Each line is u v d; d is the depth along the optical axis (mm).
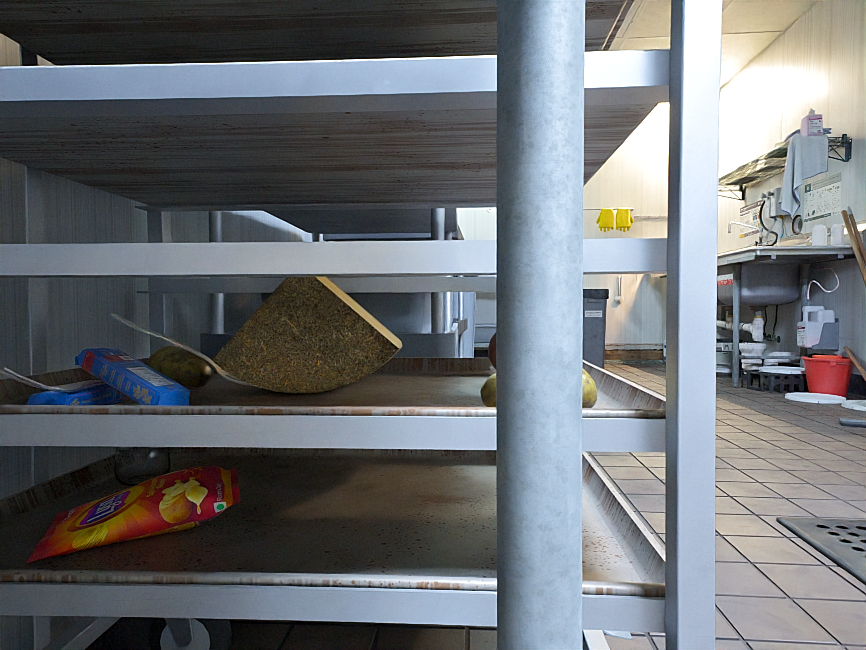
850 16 3895
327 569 503
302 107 444
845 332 3917
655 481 1925
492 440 419
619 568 504
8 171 689
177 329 1072
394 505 665
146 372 553
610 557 526
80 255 434
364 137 531
